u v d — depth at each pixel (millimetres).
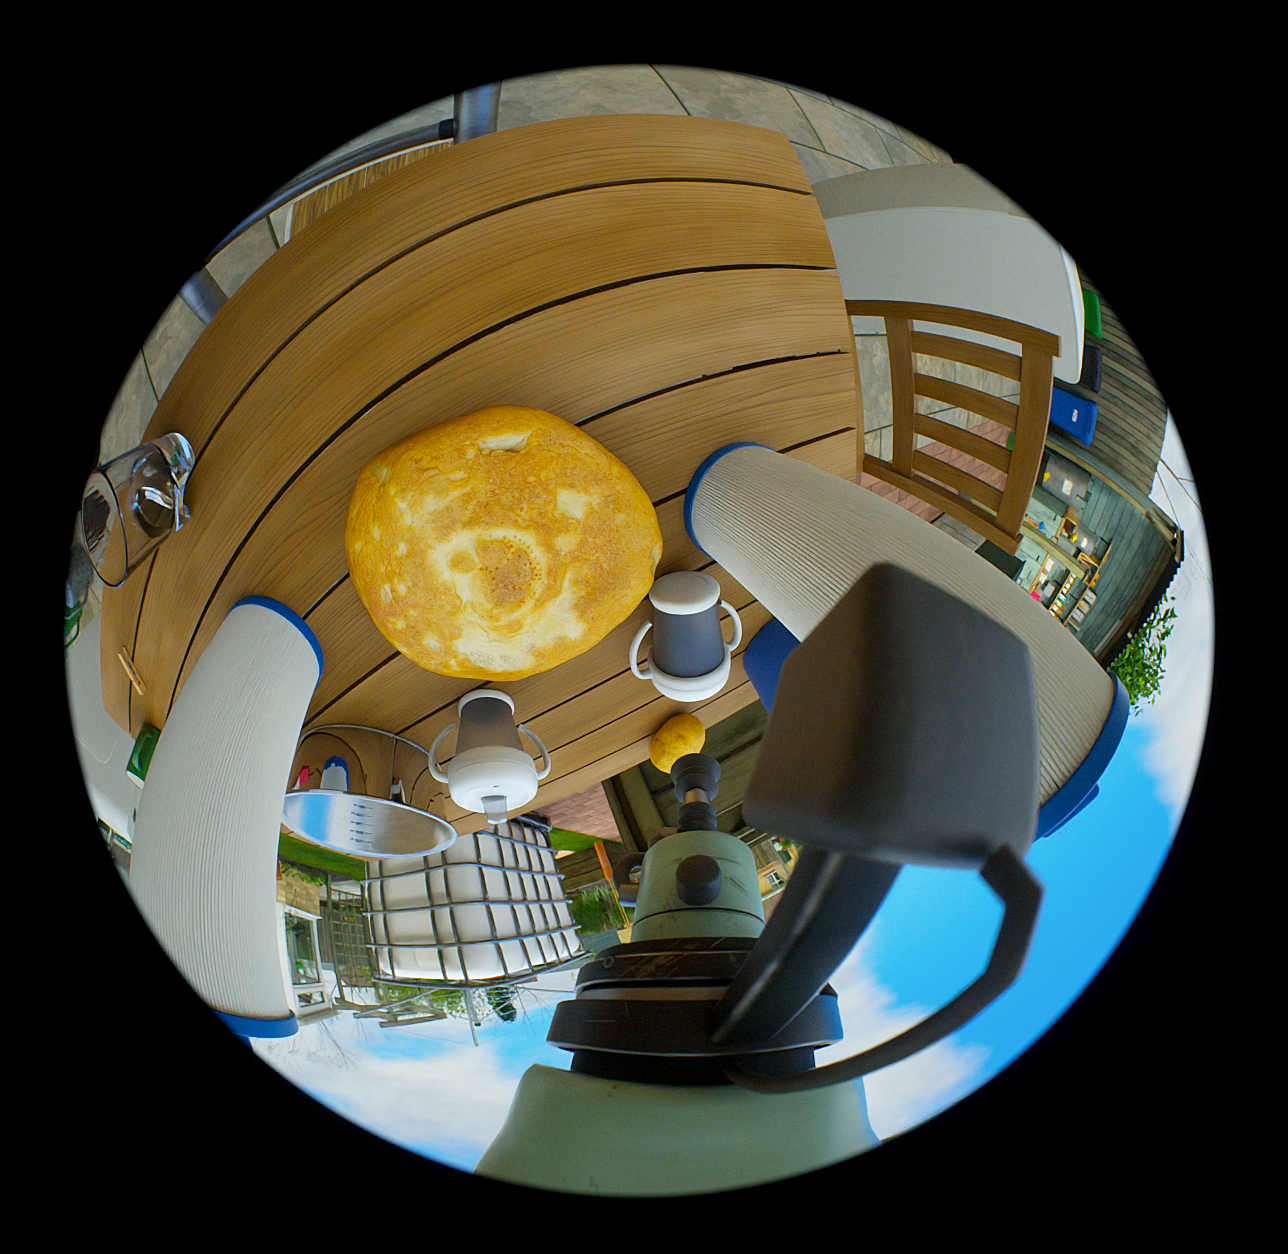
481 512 163
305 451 121
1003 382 1040
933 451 1297
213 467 79
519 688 329
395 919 1014
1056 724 51
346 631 212
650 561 237
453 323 118
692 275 136
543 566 205
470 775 227
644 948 51
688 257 125
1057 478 1253
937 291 304
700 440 227
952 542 110
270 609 157
